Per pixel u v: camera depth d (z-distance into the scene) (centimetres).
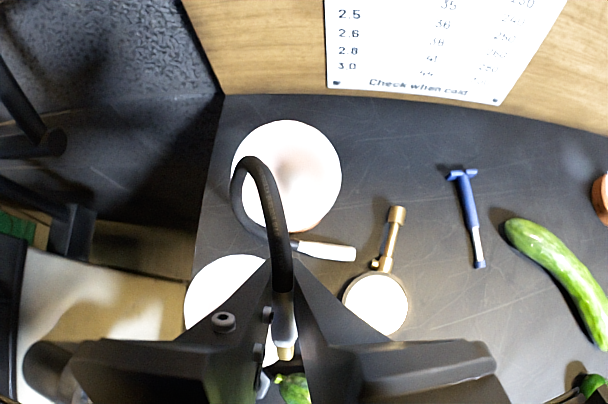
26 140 21.4
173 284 104.3
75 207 56.8
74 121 43.4
